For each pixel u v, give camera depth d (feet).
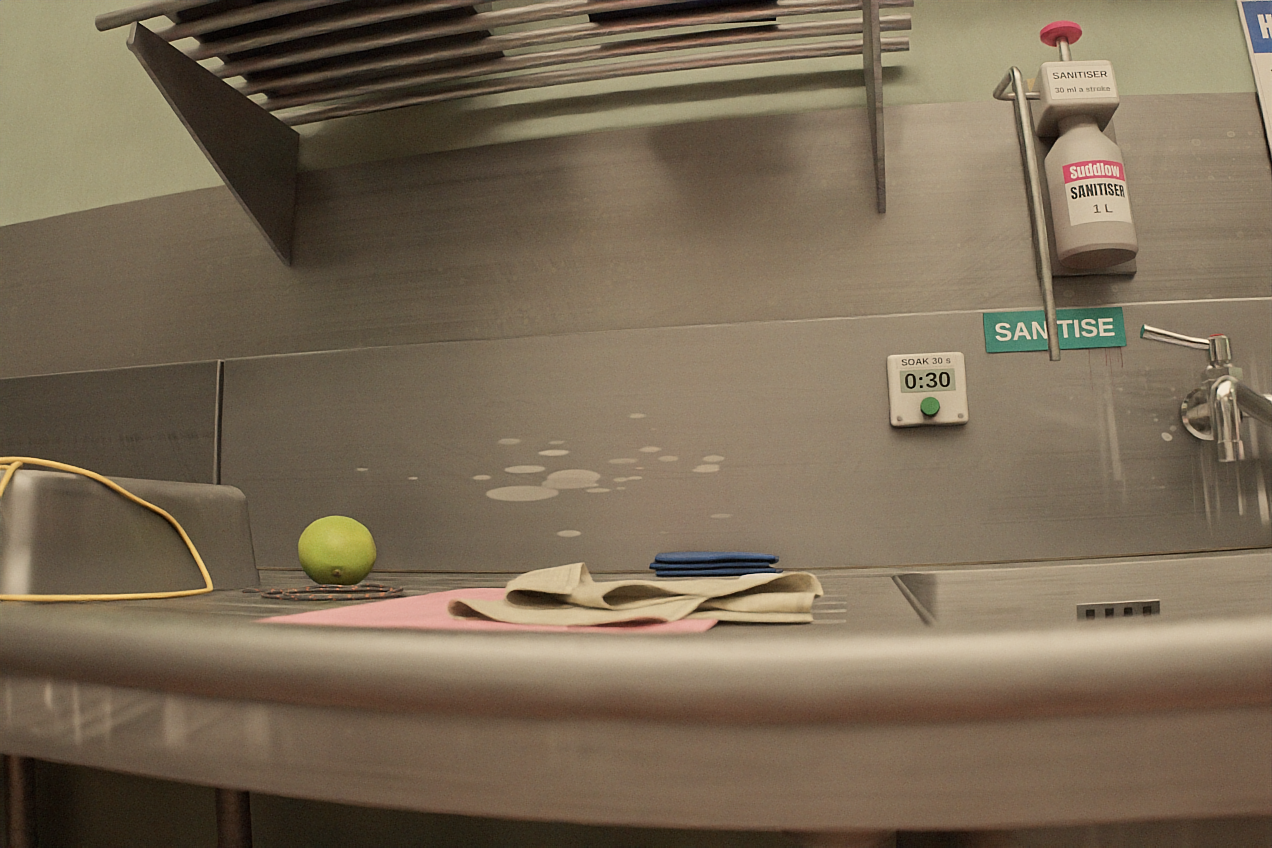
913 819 1.003
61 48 4.488
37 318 4.241
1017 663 0.994
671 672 1.075
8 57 4.582
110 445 3.895
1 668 1.295
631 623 1.606
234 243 4.024
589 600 1.735
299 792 1.164
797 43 3.592
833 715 1.034
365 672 1.152
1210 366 2.814
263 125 3.734
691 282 3.548
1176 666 0.951
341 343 3.831
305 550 2.575
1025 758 0.986
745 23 3.651
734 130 3.596
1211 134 3.195
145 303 4.092
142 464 3.842
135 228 4.171
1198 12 3.261
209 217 4.077
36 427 4.010
